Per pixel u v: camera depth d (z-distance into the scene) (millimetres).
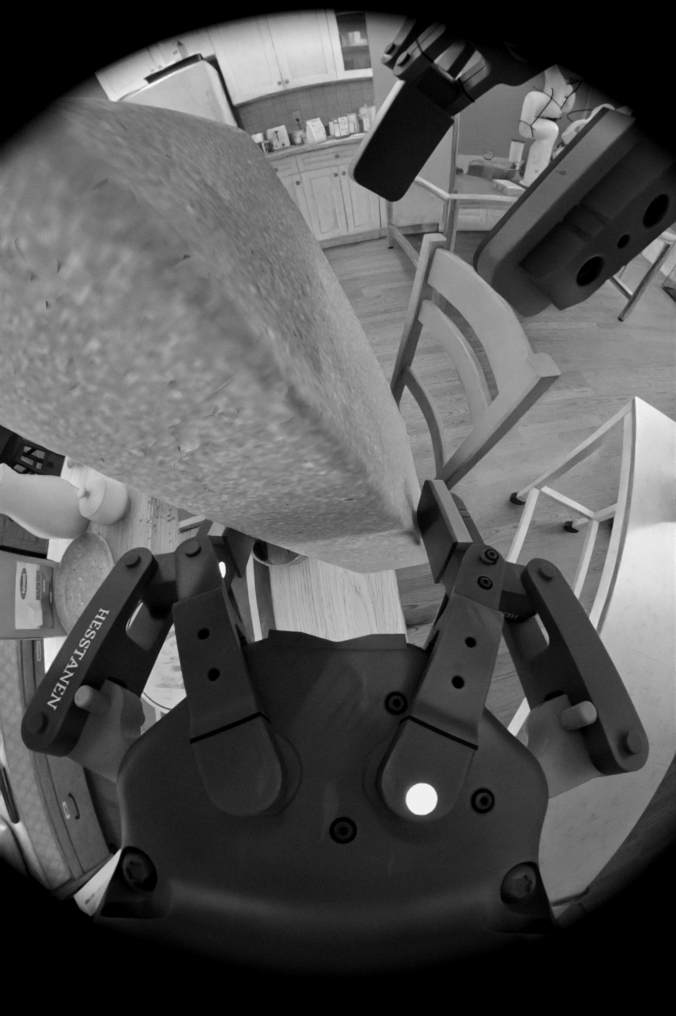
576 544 955
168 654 351
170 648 353
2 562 302
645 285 946
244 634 67
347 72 695
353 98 974
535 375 232
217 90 618
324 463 50
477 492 1107
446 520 84
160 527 431
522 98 579
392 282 1662
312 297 52
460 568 70
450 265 347
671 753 182
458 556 77
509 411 290
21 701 733
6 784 440
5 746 541
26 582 337
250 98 809
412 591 1030
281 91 809
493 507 1075
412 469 152
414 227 1866
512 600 68
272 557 382
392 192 65
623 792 187
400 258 1772
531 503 858
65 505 403
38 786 576
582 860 153
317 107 1034
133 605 59
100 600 56
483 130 876
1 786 416
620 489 385
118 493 417
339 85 865
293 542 98
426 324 481
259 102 932
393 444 105
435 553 92
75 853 489
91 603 55
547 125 385
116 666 51
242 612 360
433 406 580
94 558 405
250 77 660
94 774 902
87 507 382
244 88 729
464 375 419
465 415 1231
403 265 1728
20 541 1179
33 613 332
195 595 60
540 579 63
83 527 456
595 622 319
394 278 1677
